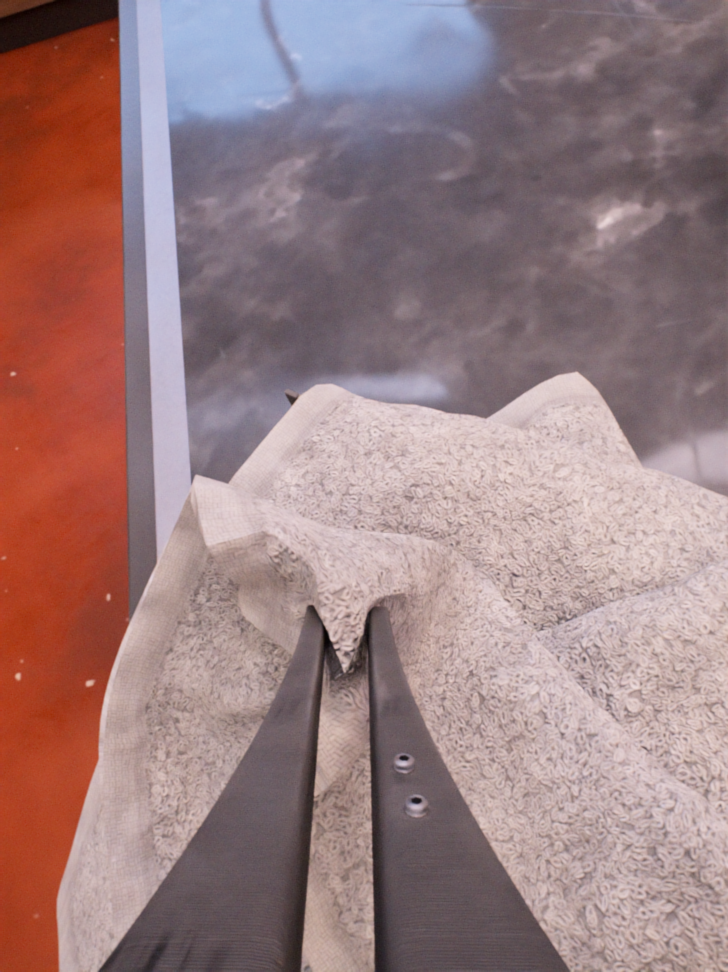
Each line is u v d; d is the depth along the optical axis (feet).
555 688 0.574
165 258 1.107
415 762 0.341
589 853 0.518
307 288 1.025
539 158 1.049
